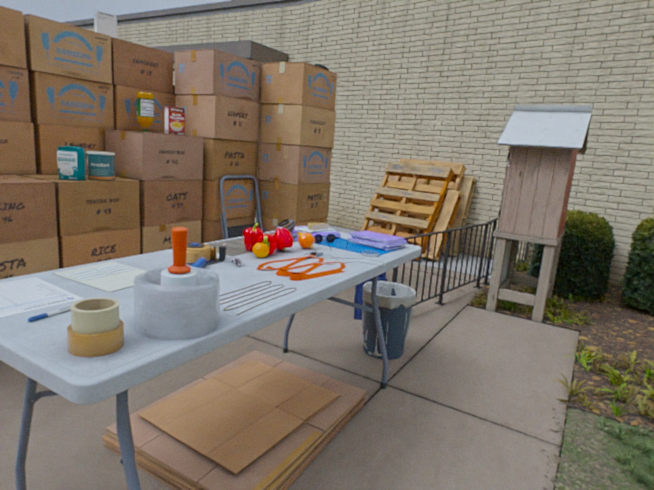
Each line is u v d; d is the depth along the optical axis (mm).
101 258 2779
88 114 3012
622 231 4767
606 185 4818
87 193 2636
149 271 1570
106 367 906
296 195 3608
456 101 5798
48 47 2728
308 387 2153
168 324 1103
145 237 3030
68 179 2595
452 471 1786
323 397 2076
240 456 1635
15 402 2018
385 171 6020
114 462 1695
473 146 5714
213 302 1307
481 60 5538
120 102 3172
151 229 3059
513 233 3560
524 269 5214
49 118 2808
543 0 5032
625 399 2391
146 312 1203
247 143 3631
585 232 4127
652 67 4464
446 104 5890
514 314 3675
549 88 5079
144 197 2968
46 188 2438
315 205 3861
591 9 4745
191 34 8673
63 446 1760
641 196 4629
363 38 6620
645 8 4453
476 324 3412
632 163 4650
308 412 1942
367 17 6538
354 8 6680
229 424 1814
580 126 3352
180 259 1097
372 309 2336
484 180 5667
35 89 2719
